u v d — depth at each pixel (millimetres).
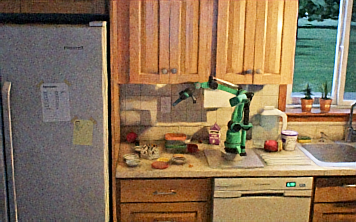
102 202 2411
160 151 2931
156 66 2763
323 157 3154
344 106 3331
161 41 2725
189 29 2721
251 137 3219
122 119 3141
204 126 3179
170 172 2585
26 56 2216
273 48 2781
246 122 2392
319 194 2709
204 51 2756
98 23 2216
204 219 2696
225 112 3179
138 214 2668
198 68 2778
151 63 2752
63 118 2296
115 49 2563
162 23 2702
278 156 2848
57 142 2322
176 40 2730
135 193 2630
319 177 2692
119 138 3028
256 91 3160
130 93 3105
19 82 2242
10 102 2261
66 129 2310
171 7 2685
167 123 3169
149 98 3121
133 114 3139
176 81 2785
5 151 2343
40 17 2962
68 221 2422
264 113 2966
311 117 3224
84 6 2366
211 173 2602
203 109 3164
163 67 2761
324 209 2734
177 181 2631
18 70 2229
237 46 2763
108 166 2524
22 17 2955
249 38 2756
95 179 2380
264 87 3158
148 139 3172
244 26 2746
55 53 2223
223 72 2792
